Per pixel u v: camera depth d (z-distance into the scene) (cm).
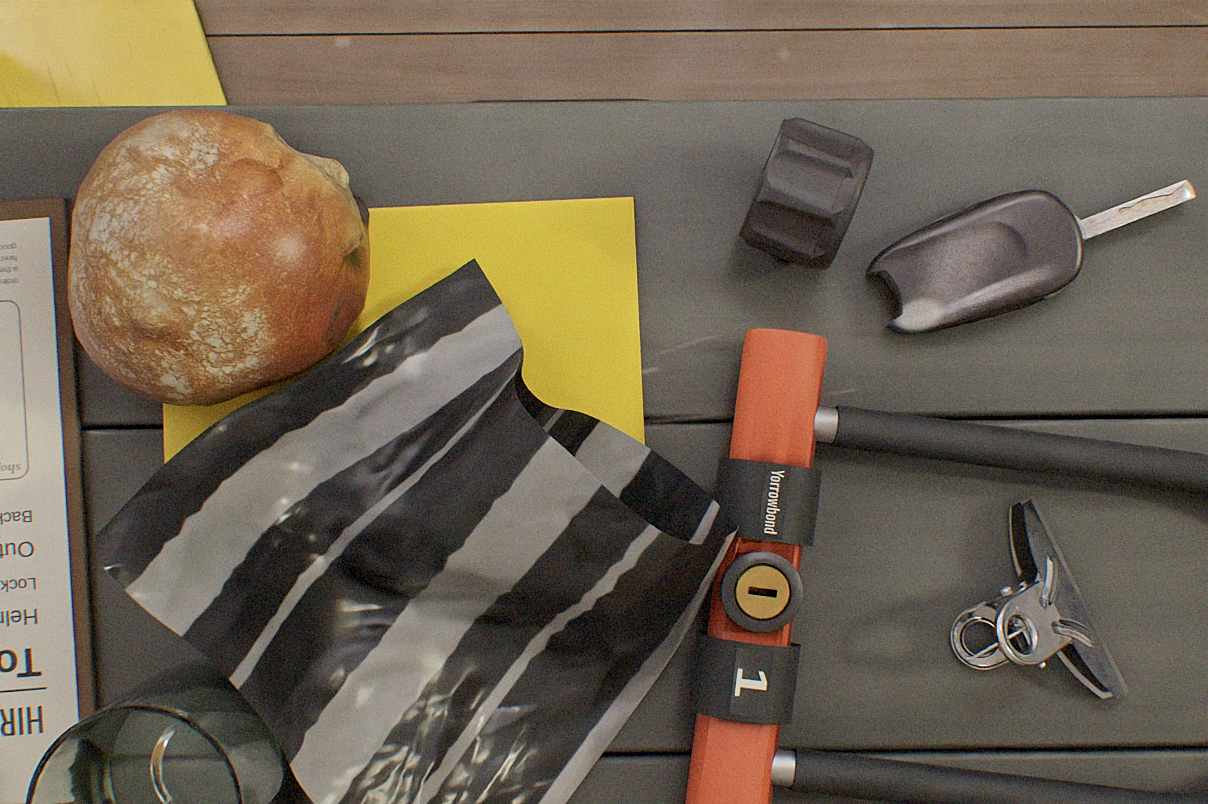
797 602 52.3
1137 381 56.2
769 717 52.2
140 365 51.6
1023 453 54.1
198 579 51.0
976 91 148.4
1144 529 55.9
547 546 51.4
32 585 55.3
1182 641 55.6
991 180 56.7
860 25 148.8
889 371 56.3
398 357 55.5
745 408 53.6
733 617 52.2
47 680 55.1
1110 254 56.5
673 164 56.7
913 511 55.9
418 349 55.6
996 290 55.2
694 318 56.4
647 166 56.7
